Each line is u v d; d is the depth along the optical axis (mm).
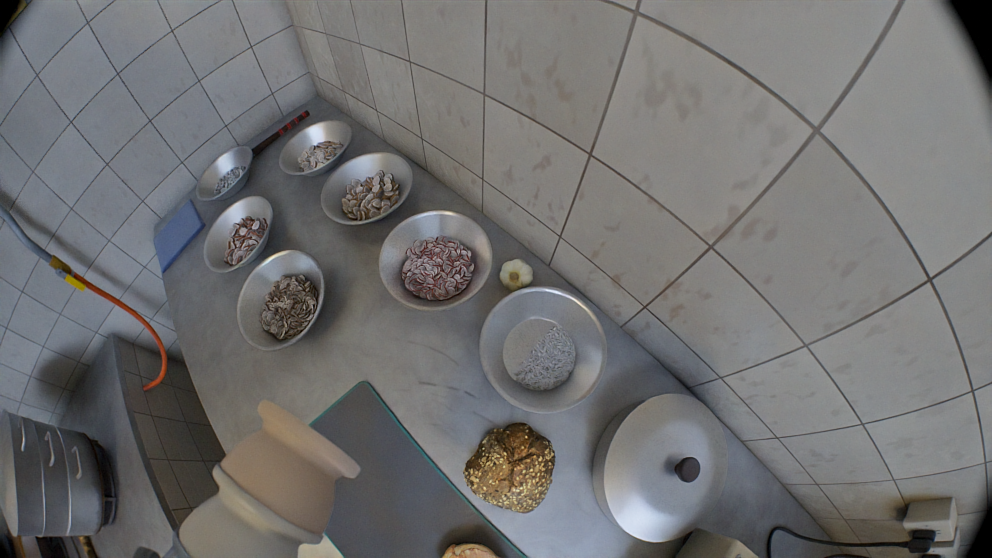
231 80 505
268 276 459
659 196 264
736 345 294
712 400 388
